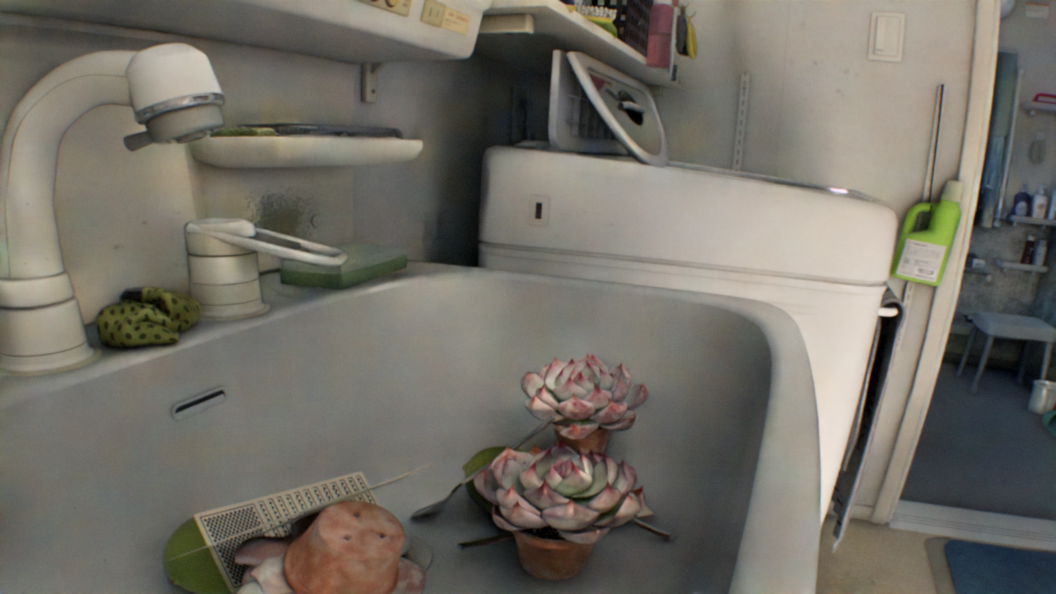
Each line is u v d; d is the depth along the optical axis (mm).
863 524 1507
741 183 747
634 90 1118
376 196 867
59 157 408
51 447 334
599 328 674
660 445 585
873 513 1508
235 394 471
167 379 415
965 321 2757
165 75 307
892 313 906
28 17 380
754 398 471
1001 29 2426
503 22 701
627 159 1151
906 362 1405
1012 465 1810
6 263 336
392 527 310
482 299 704
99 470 362
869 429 1014
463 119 1045
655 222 787
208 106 326
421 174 960
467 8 637
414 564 354
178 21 451
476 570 408
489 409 655
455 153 1042
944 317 1334
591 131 972
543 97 1336
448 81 979
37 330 347
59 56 391
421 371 666
